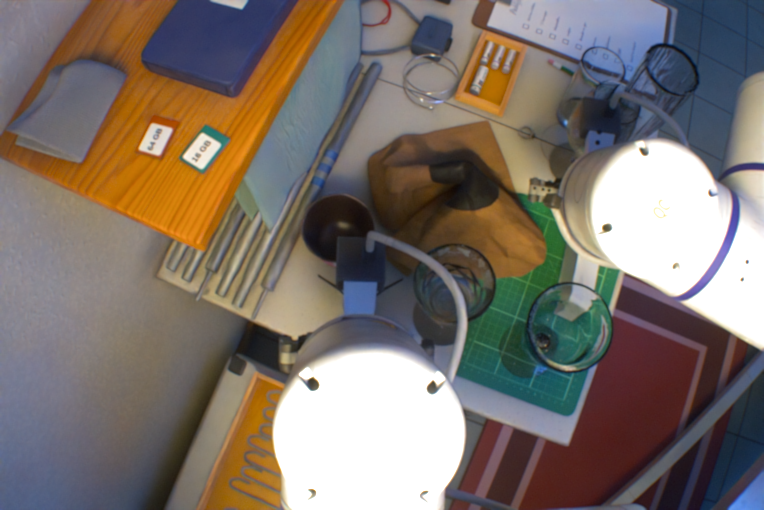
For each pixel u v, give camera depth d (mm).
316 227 773
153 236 775
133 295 777
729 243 371
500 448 1375
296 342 528
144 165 403
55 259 564
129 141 409
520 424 727
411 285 779
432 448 286
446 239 736
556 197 482
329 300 773
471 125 841
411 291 777
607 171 375
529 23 899
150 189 397
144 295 811
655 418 1390
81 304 647
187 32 412
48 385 622
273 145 559
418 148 819
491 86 862
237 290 776
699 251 368
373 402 284
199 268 784
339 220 792
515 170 827
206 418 1050
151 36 437
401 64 877
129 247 719
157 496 1168
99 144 408
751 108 438
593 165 413
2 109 406
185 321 1006
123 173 401
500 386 739
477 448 1375
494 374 743
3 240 468
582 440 1378
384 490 285
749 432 1374
